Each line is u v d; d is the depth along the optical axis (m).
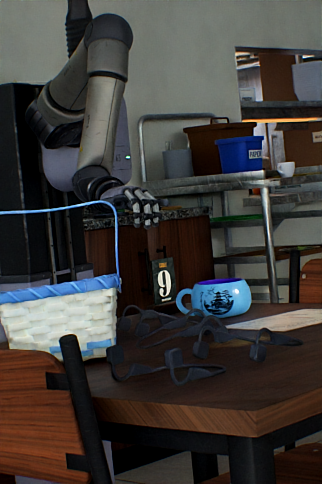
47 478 1.327
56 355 1.589
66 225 2.537
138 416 1.306
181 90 4.805
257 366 1.461
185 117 4.744
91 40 2.051
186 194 4.804
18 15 4.170
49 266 2.479
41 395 1.289
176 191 4.430
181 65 4.811
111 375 1.501
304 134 6.586
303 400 1.251
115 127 2.010
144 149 4.631
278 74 6.673
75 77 2.142
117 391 1.377
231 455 1.260
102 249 3.783
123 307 3.843
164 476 3.783
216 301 1.981
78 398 1.242
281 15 5.335
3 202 2.436
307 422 1.332
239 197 5.055
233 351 1.608
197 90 4.879
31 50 4.212
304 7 5.474
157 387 1.379
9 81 4.131
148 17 4.675
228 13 5.051
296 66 5.969
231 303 1.982
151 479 3.759
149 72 4.668
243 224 4.239
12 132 2.408
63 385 1.253
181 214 4.038
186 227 4.084
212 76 4.954
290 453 2.146
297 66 5.966
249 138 4.252
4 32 4.120
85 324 1.580
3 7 4.119
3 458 1.375
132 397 1.328
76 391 1.240
